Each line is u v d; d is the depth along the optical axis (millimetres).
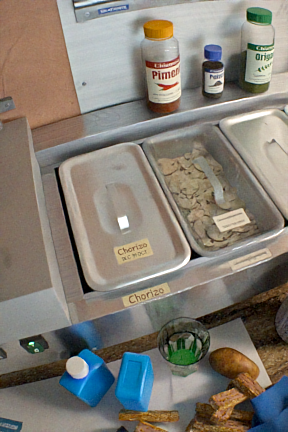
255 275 630
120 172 736
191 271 599
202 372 690
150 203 679
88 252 618
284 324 675
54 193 733
